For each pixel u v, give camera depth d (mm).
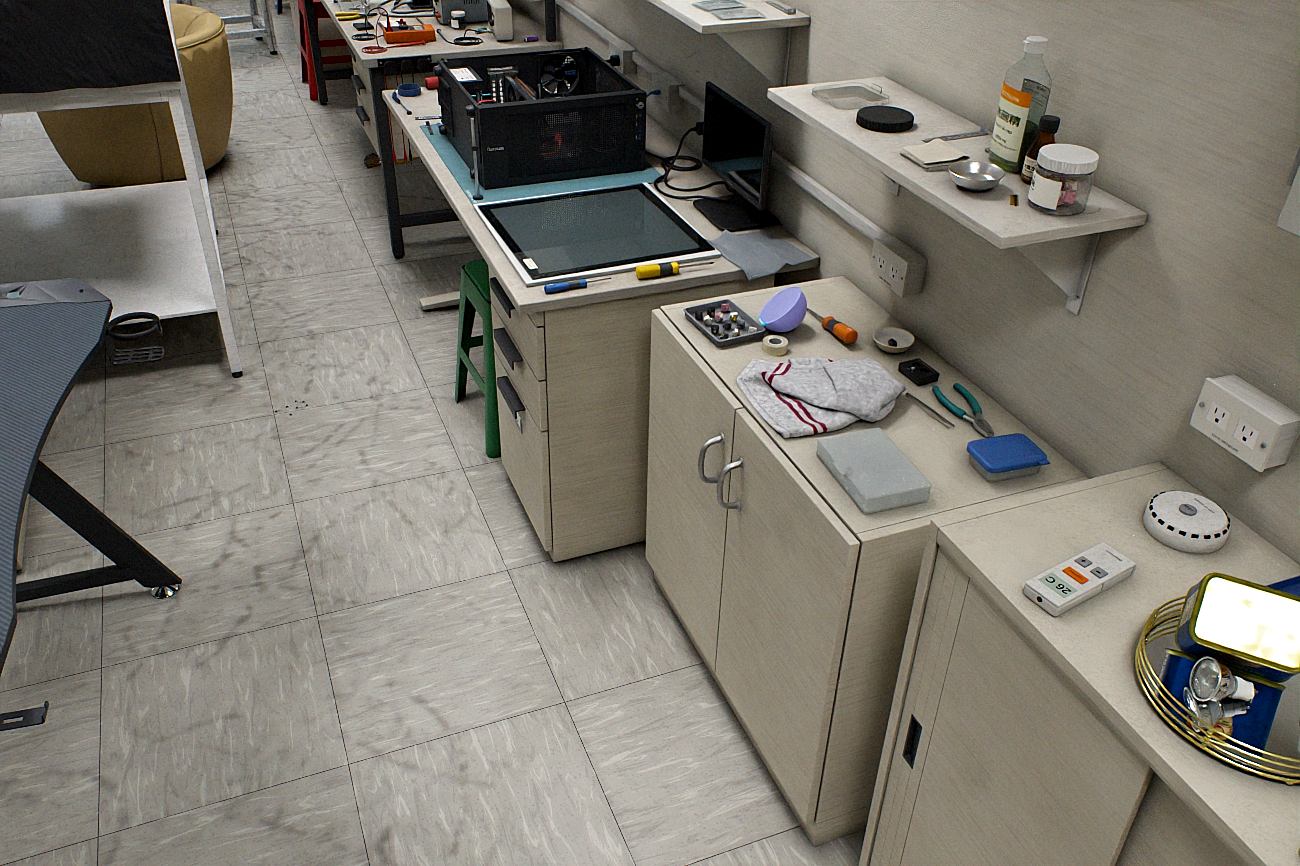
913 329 2166
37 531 2751
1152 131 1527
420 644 2456
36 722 1378
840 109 1919
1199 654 1263
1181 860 1212
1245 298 1439
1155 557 1447
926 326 2122
